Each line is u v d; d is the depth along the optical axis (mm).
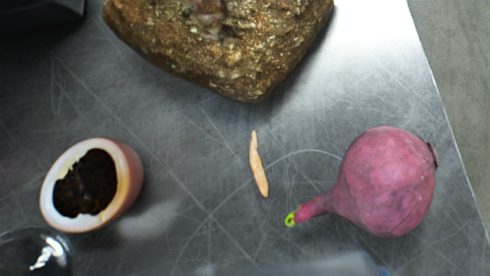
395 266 242
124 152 224
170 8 221
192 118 267
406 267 242
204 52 227
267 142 267
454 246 252
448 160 278
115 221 233
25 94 260
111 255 225
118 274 221
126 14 229
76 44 281
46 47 277
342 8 326
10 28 264
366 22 323
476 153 1116
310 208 216
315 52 304
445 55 1256
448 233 255
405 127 285
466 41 1293
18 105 256
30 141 247
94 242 227
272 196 251
